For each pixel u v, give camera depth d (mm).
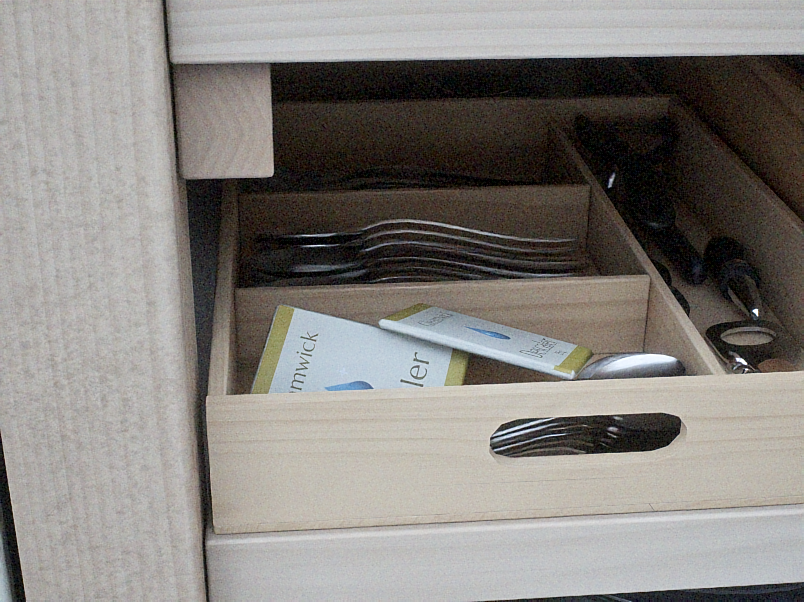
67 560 499
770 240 707
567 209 767
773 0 442
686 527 546
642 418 562
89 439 476
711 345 670
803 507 550
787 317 687
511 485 532
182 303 466
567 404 517
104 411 472
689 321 603
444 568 542
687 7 440
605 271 737
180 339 464
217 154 456
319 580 538
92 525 493
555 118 878
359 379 560
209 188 968
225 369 528
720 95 822
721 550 553
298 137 865
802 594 763
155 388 470
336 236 720
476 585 548
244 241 754
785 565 560
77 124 423
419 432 516
